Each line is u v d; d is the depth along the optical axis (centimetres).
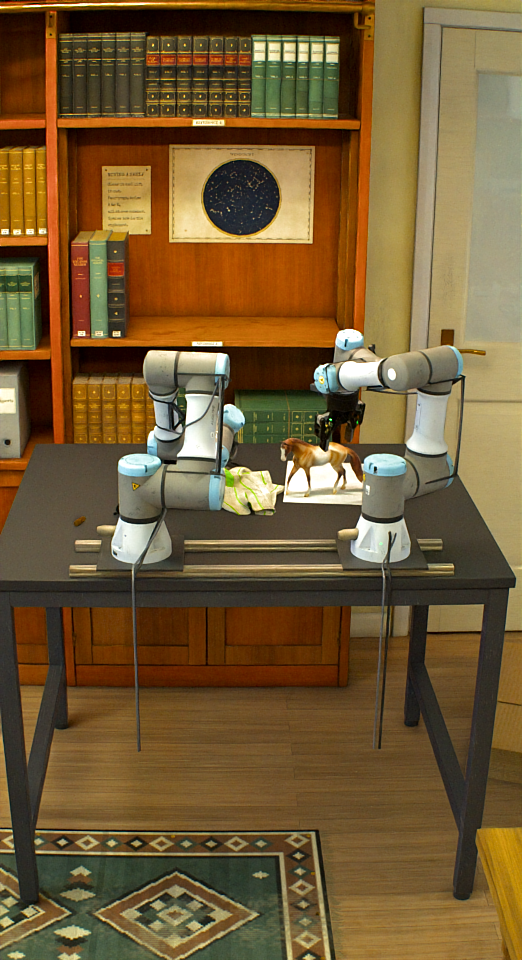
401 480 252.8
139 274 371.0
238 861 301.4
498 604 259.2
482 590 257.8
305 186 363.2
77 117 323.8
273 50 319.1
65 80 319.6
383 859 303.6
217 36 323.5
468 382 390.7
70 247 359.5
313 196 364.3
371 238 372.8
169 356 251.1
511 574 257.4
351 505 293.5
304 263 372.0
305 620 379.1
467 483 403.5
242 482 301.1
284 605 256.5
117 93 322.0
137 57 318.3
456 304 381.4
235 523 281.5
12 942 268.6
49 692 336.4
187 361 250.1
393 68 354.3
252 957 267.4
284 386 385.7
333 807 325.2
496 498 405.8
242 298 375.1
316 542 266.8
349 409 281.8
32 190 329.8
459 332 384.7
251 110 326.0
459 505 294.7
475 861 283.7
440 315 382.5
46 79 317.5
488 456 400.4
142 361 380.9
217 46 318.1
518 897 176.0
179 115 324.7
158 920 278.8
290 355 382.2
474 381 390.7
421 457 257.5
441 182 367.5
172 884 291.9
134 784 333.4
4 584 250.4
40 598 253.0
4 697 261.0
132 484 248.9
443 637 420.0
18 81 348.3
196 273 371.7
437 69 353.8
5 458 357.4
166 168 359.9
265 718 368.4
